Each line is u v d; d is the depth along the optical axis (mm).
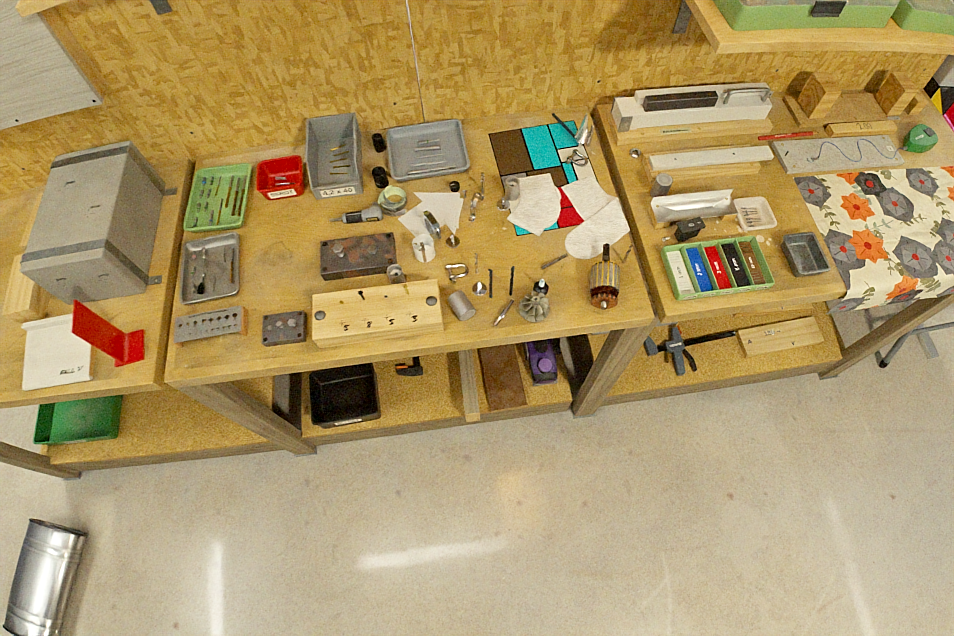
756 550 1592
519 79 1142
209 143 1173
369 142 1198
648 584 1562
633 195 1116
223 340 987
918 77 1237
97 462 1631
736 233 1070
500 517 1661
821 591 1526
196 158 1207
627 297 1010
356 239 1045
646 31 1062
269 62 1009
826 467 1696
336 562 1609
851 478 1676
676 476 1703
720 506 1656
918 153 1169
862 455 1708
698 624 1506
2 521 1650
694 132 1167
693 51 1121
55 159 1016
